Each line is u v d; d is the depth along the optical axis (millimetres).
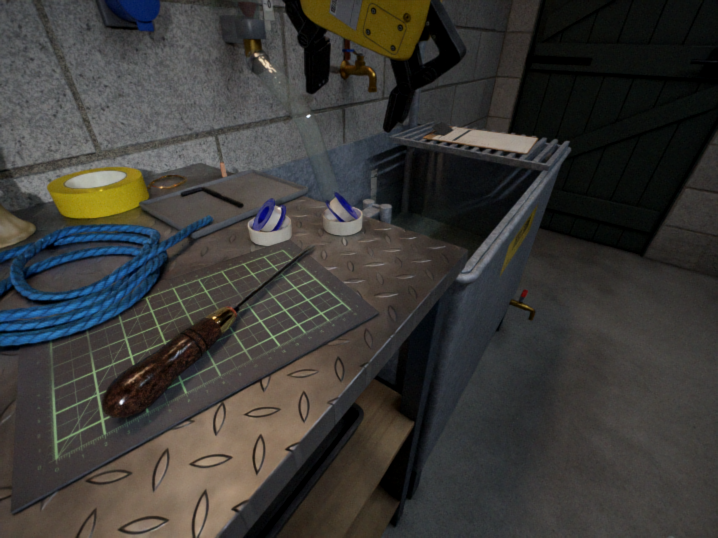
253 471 207
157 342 288
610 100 1831
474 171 1289
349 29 249
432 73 256
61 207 479
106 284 340
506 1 1800
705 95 1609
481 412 1171
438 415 737
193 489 198
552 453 1059
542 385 1269
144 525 183
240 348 284
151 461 210
